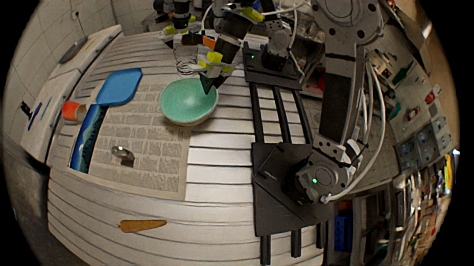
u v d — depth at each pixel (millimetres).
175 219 277
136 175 306
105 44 572
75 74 421
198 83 396
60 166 244
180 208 291
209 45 314
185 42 278
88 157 293
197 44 304
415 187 385
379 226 522
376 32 59
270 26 355
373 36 68
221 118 423
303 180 239
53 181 208
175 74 475
